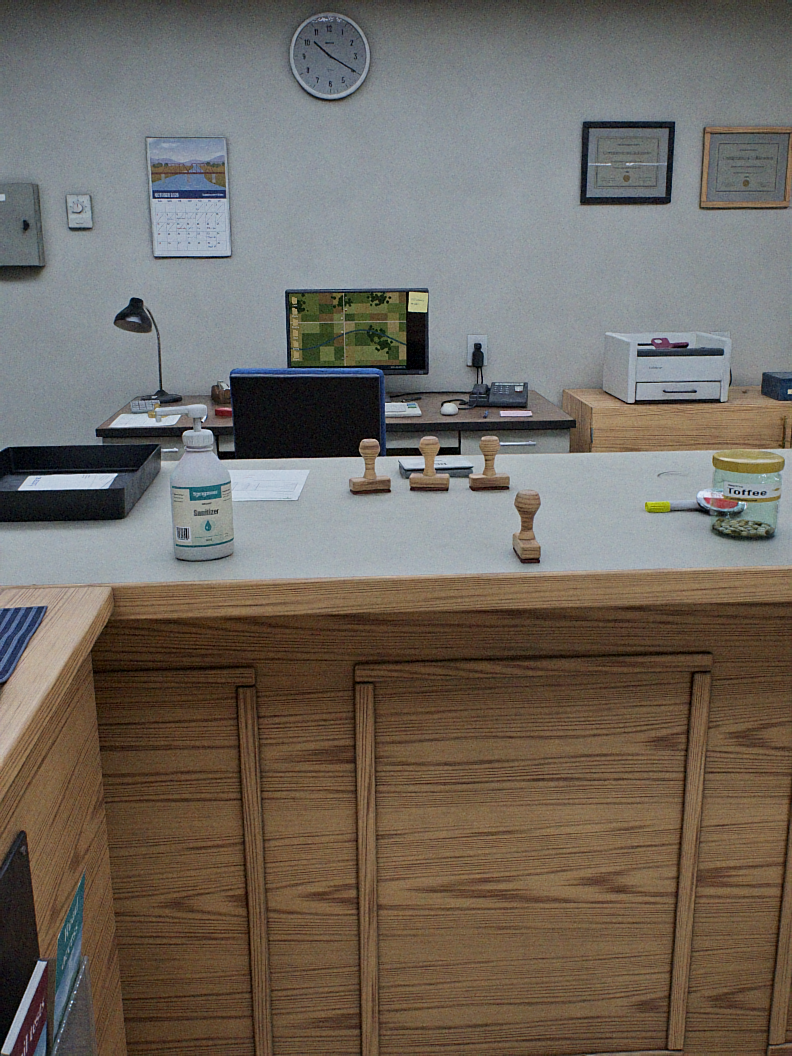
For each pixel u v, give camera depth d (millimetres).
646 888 1406
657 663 1314
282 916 1383
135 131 3973
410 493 1562
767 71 4055
